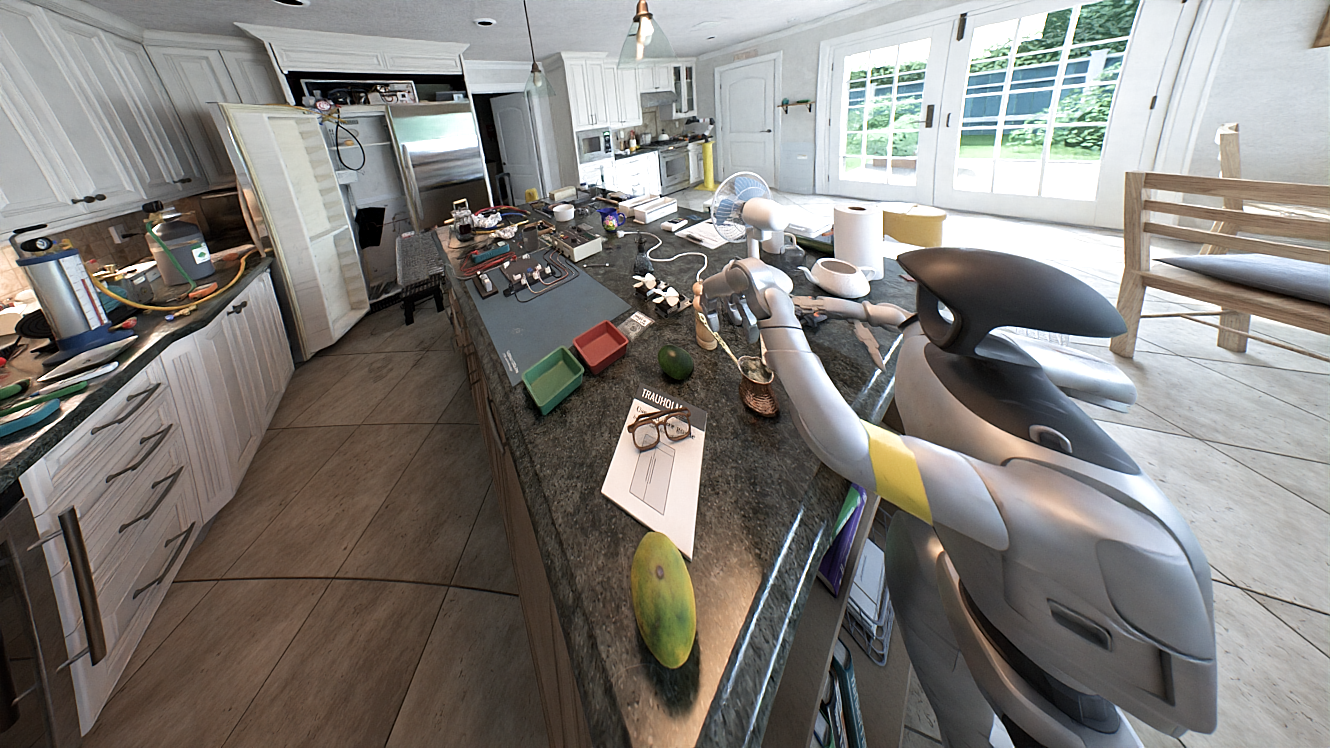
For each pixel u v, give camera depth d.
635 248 1.428
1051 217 3.230
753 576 0.482
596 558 0.508
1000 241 2.962
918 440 0.414
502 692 1.023
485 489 1.426
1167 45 2.780
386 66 2.719
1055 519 0.364
